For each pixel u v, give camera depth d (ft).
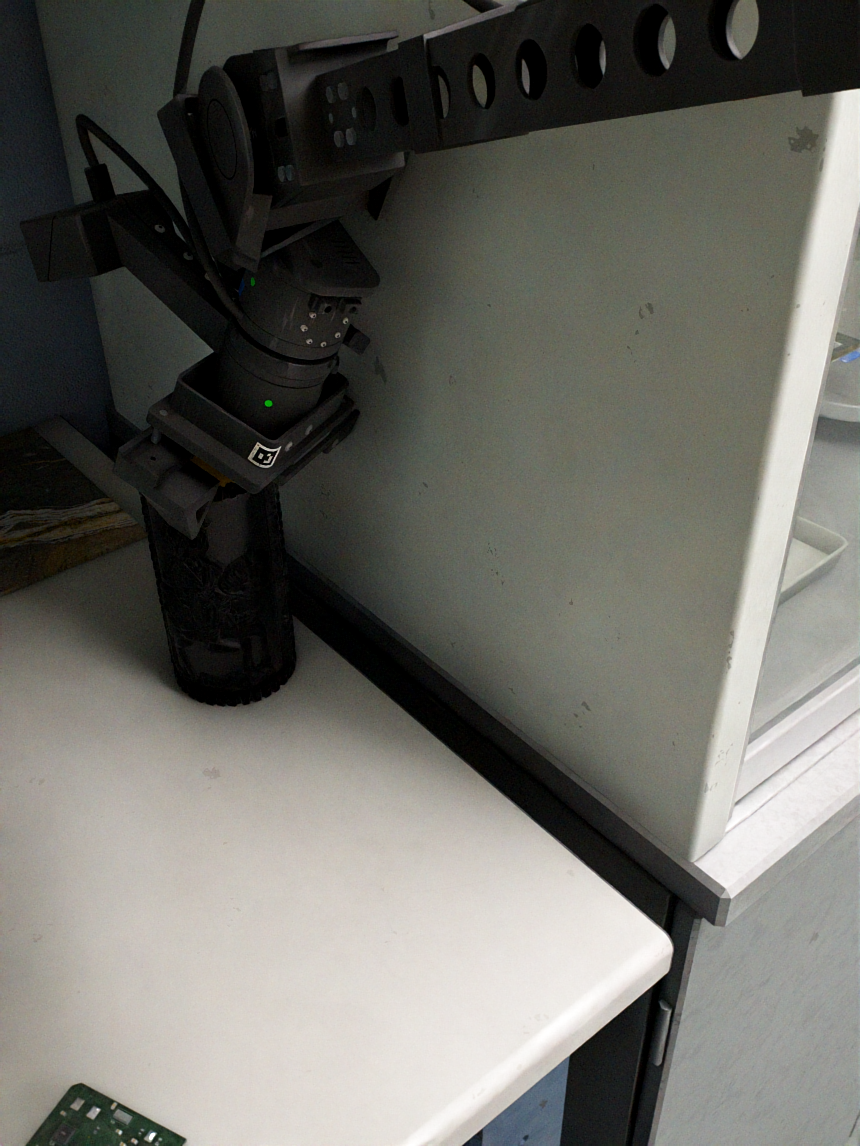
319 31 1.893
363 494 2.384
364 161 1.492
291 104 1.430
